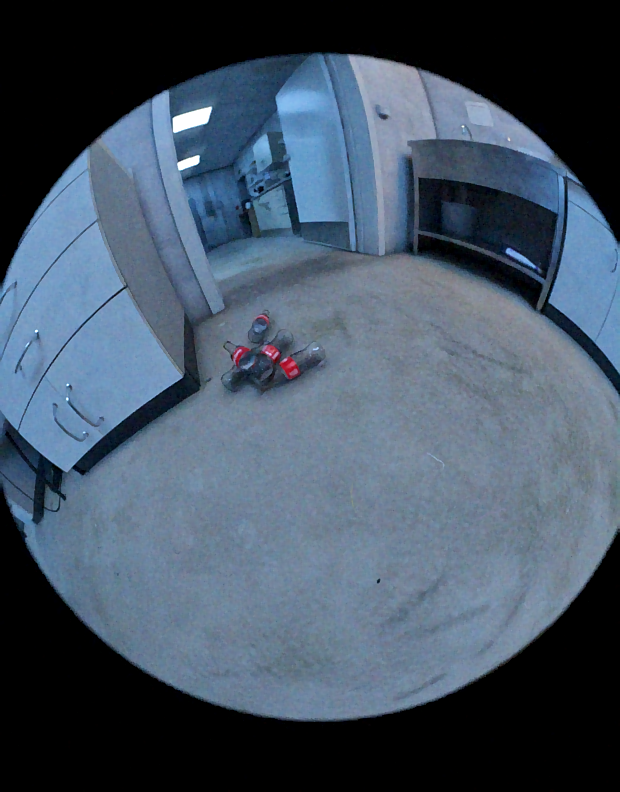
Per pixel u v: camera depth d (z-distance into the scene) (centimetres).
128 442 41.3
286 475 33.0
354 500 28.7
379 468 31.6
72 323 16.2
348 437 36.3
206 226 433.8
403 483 29.1
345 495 29.5
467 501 24.2
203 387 51.1
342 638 12.9
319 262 113.7
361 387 43.5
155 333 32.3
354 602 17.5
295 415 41.2
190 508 29.5
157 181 29.9
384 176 73.1
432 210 105.6
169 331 42.2
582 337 36.1
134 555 20.3
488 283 79.7
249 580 20.8
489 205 68.7
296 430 38.8
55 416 16.9
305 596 18.9
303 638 13.3
